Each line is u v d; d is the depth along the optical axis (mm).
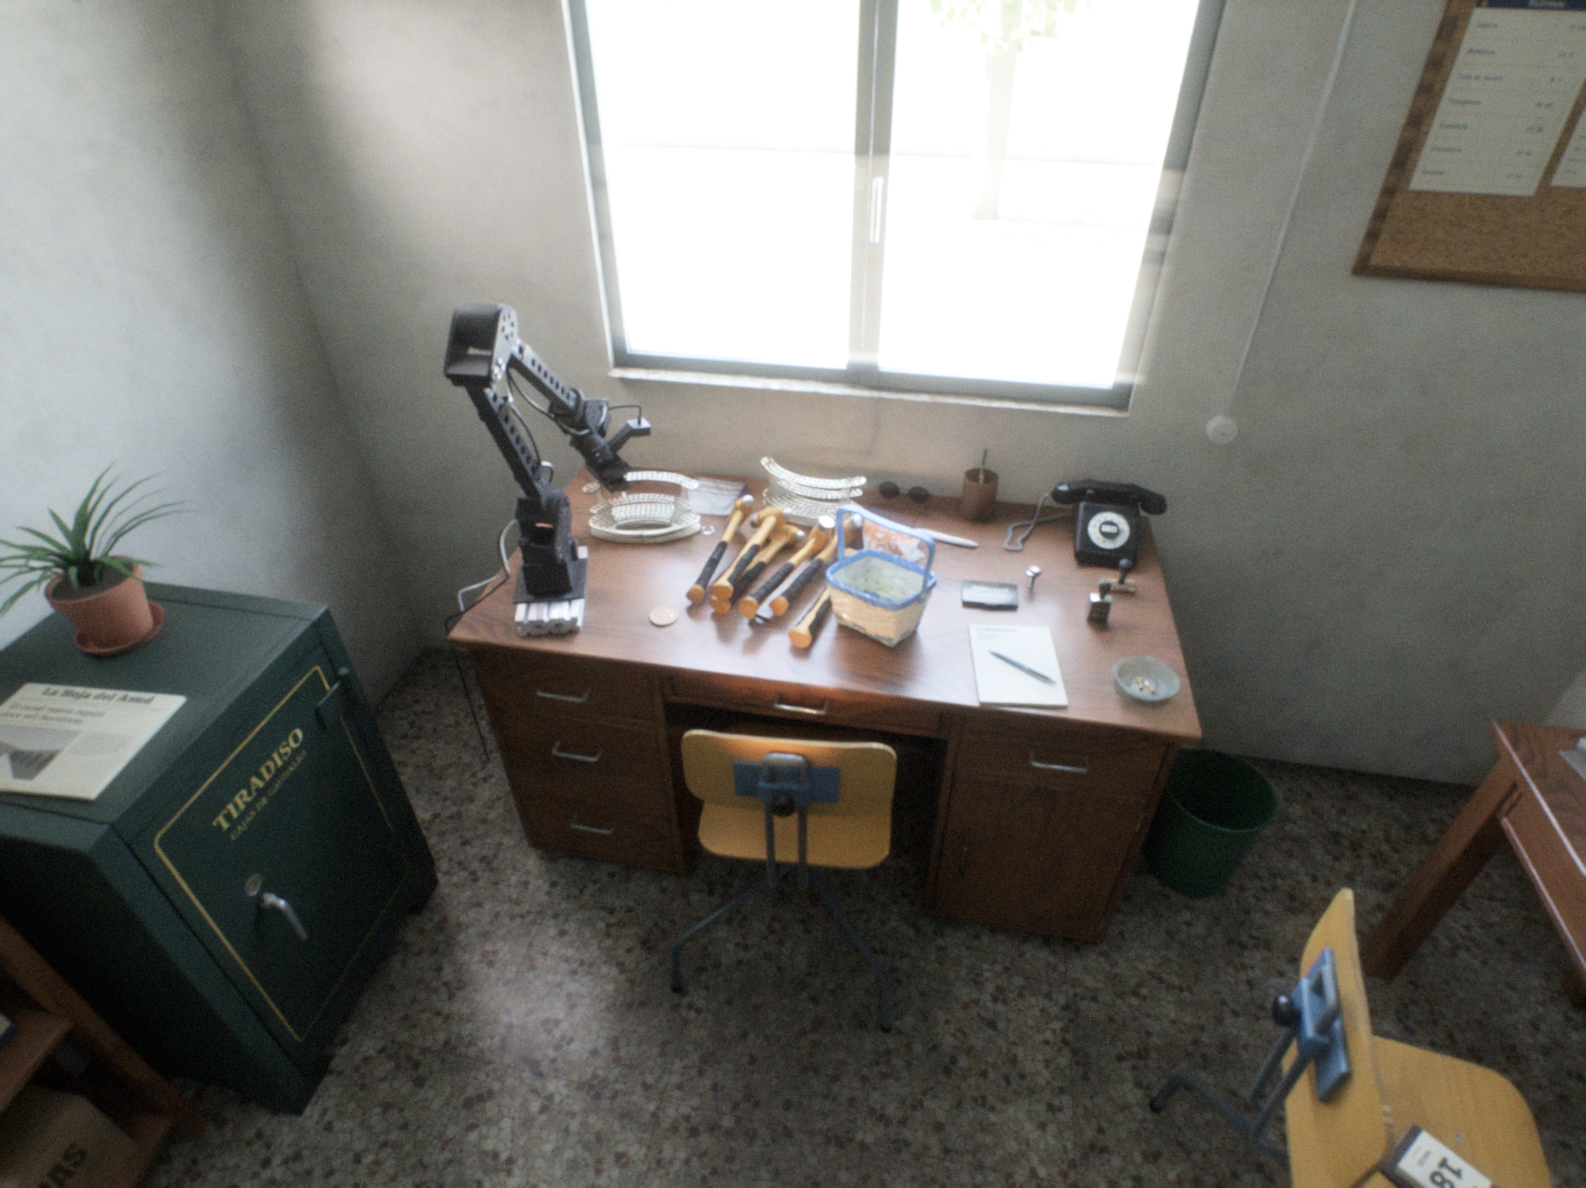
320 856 1632
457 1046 1782
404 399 2243
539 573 1685
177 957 1320
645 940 1976
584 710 1764
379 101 1802
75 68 1492
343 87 1798
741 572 1728
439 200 1906
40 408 1510
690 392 2072
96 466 1628
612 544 1929
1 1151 1345
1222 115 1534
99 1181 1456
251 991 1486
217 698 1381
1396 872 2106
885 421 2020
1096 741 1546
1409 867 2117
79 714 1339
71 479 1582
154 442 1746
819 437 2078
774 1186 1578
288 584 2169
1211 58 1502
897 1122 1665
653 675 1663
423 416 2263
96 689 1385
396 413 2274
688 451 2172
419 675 2692
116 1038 1430
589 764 1867
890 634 1609
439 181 1881
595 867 2132
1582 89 1397
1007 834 1741
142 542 1745
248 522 2017
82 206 1538
